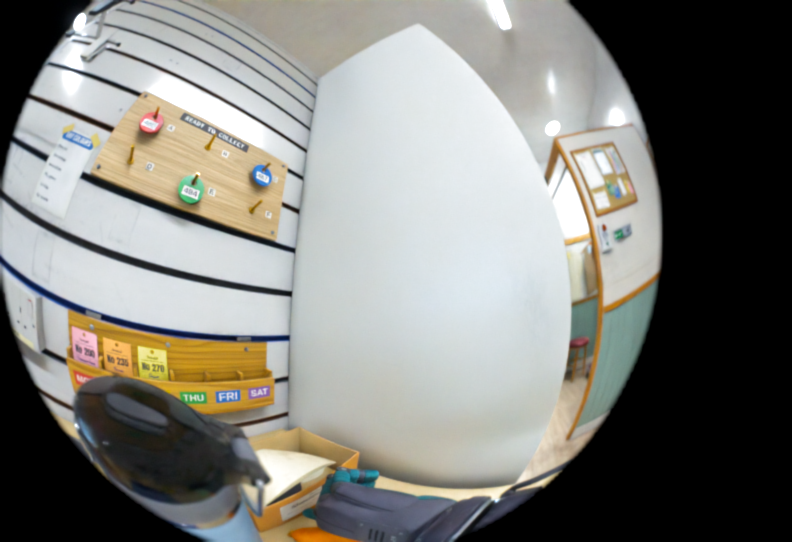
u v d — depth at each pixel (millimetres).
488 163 230
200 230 313
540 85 761
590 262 919
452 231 251
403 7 668
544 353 112
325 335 343
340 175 439
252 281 374
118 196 198
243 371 295
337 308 345
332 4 714
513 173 200
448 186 270
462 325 205
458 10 549
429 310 242
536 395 92
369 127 422
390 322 274
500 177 214
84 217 143
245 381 268
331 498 54
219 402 218
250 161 404
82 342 92
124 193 215
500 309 178
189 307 269
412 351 237
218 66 364
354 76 541
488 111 236
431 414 179
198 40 305
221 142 353
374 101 437
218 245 335
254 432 263
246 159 396
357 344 297
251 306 359
